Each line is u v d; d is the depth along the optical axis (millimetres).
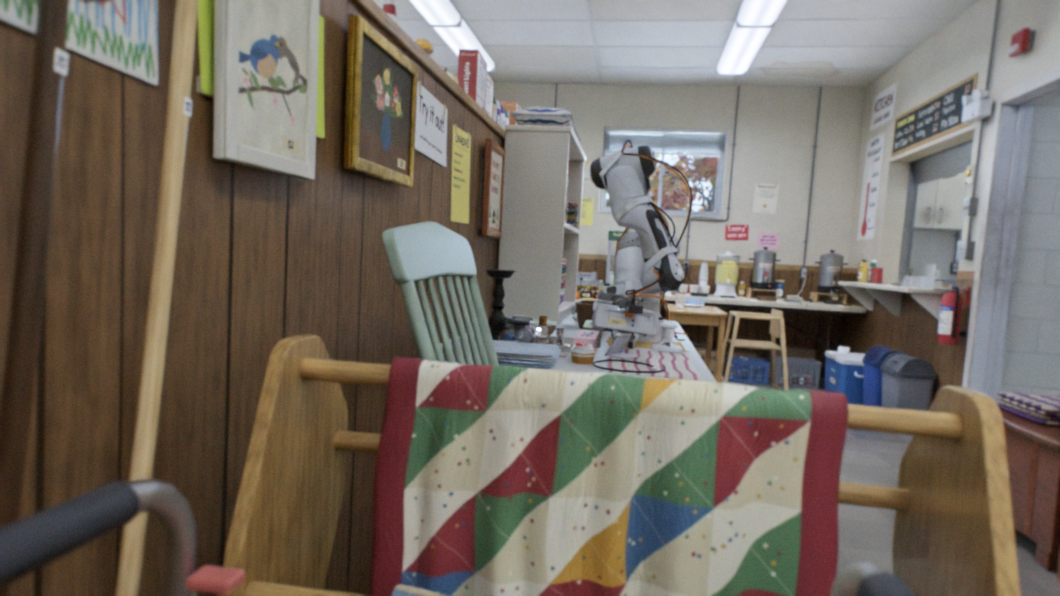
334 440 987
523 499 829
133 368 797
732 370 6363
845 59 5717
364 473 1520
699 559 791
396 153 1494
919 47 5328
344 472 1032
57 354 694
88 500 493
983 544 696
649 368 1833
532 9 4929
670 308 4670
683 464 789
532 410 817
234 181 965
